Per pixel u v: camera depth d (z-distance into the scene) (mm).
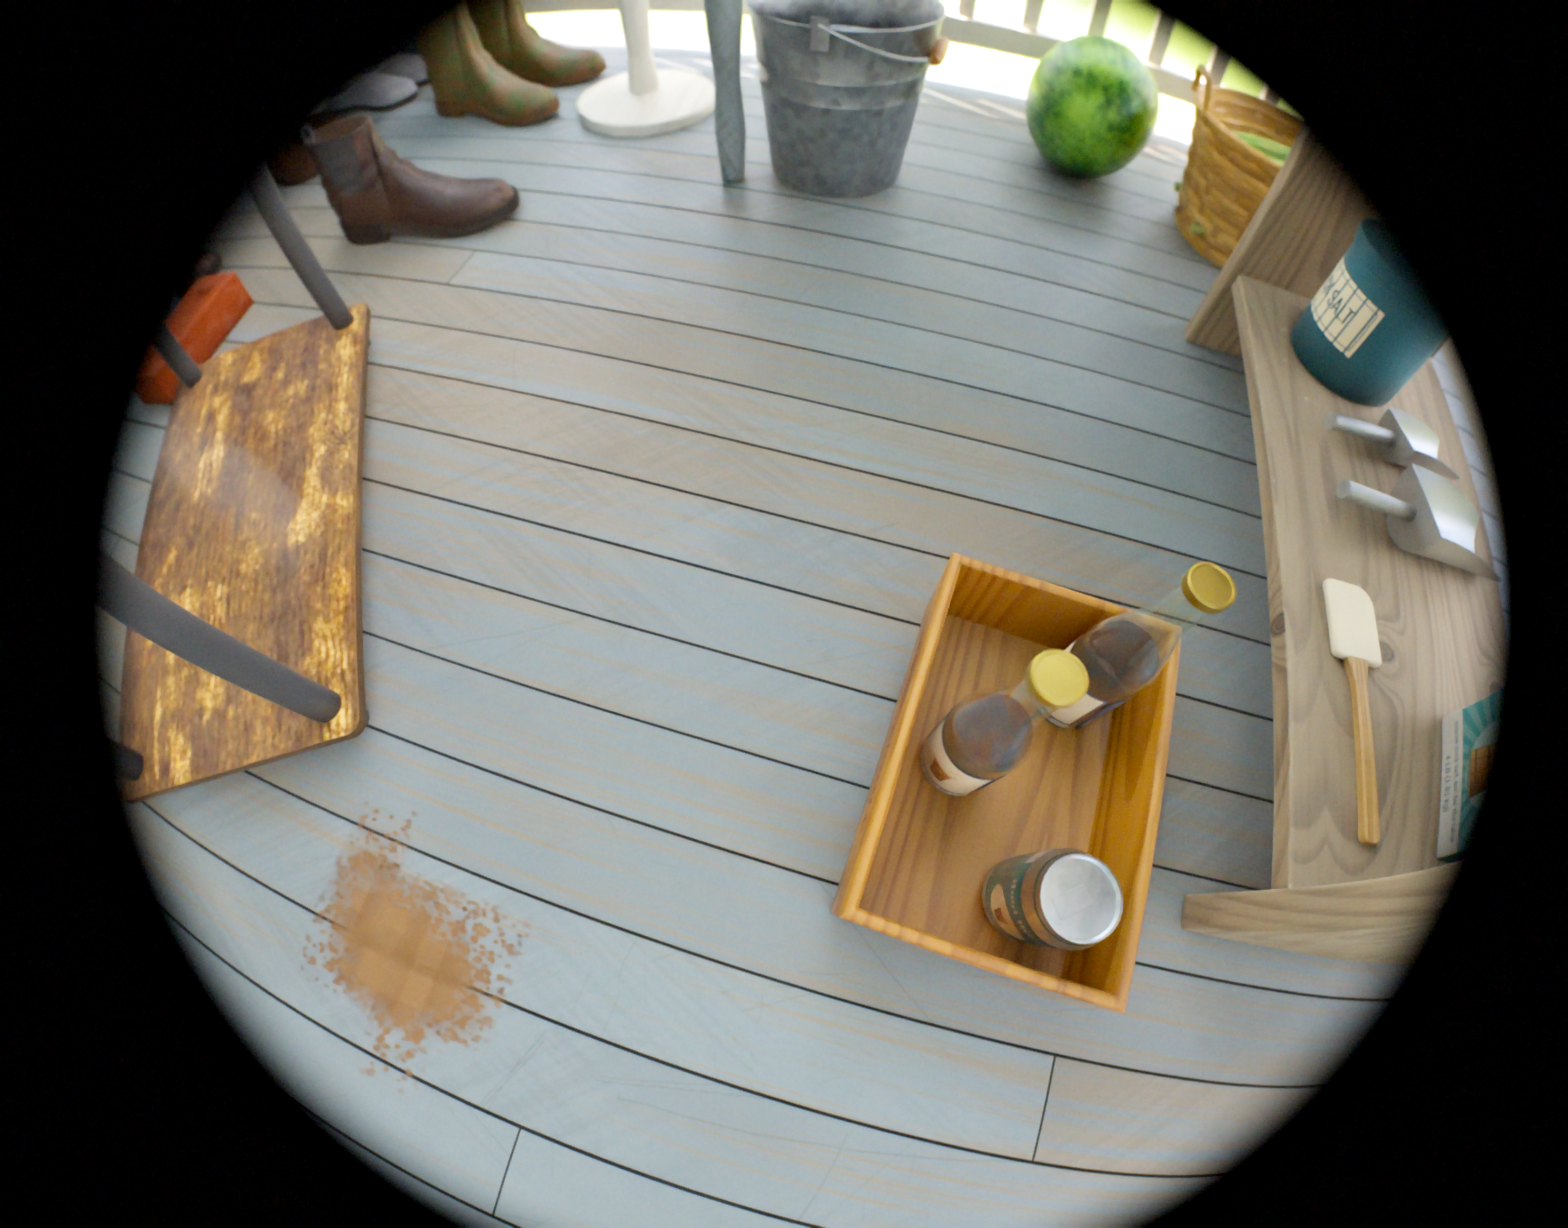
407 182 780
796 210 879
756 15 693
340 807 502
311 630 528
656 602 595
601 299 784
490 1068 423
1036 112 866
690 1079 427
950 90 1089
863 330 766
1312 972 457
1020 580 502
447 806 507
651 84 981
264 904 462
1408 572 493
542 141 976
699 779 524
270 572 553
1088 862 383
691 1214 385
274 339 699
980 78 1124
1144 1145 404
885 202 895
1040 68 849
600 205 882
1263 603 611
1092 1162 401
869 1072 432
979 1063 435
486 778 519
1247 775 533
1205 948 469
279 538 570
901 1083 429
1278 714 447
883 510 648
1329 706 437
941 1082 429
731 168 886
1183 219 881
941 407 712
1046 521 647
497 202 833
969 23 969
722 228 856
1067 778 523
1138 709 498
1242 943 470
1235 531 649
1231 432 713
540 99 973
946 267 828
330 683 507
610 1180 393
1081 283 825
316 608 538
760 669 568
